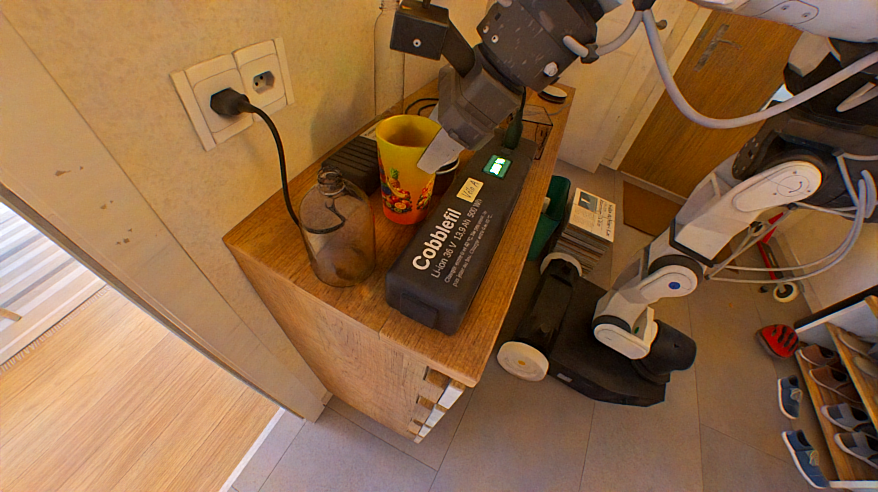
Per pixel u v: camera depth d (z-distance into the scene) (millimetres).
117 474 808
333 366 599
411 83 692
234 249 377
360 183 407
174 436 905
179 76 248
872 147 381
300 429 978
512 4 212
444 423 1036
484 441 1001
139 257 275
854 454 916
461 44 250
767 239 1731
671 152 1961
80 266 1291
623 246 1696
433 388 373
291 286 354
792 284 1435
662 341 925
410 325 323
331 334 422
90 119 205
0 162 161
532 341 1052
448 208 352
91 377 985
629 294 866
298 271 354
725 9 174
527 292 1436
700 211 618
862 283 1268
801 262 1652
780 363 1241
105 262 246
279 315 518
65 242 239
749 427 1041
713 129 1728
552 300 1188
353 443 967
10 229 1396
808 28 168
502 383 1145
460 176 396
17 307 1116
